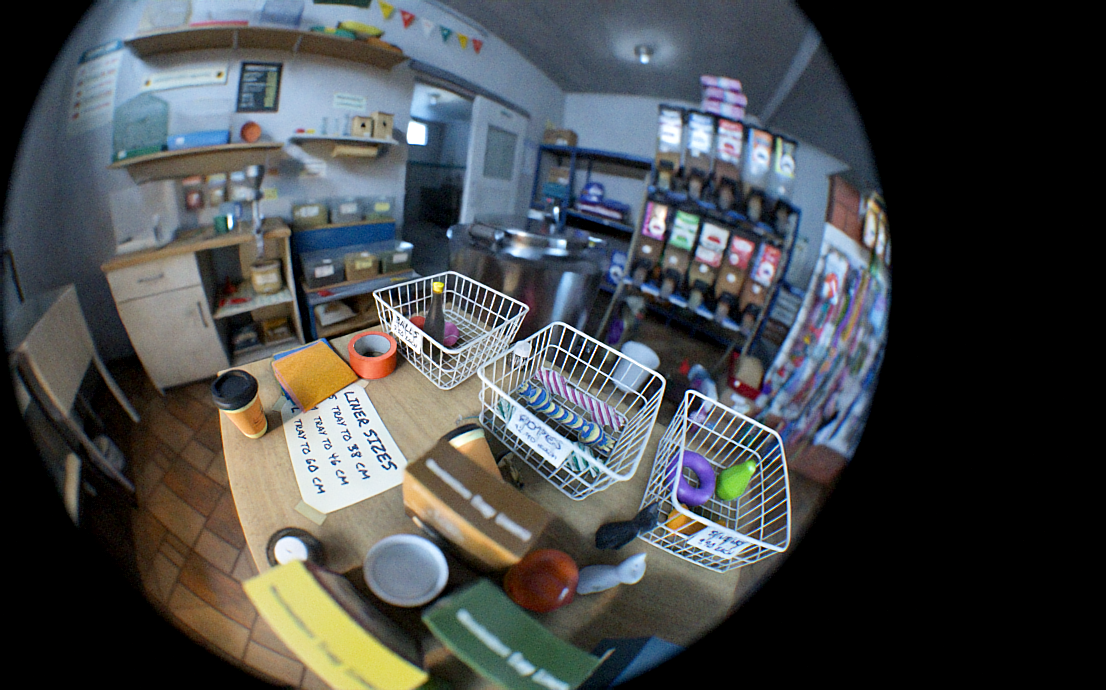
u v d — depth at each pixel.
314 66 1.248
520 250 1.069
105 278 0.693
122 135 0.520
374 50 1.253
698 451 0.282
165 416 0.738
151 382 0.868
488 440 0.378
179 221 1.041
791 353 0.470
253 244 1.441
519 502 0.158
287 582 0.068
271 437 0.312
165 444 0.605
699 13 0.585
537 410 0.421
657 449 0.319
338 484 0.270
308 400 0.395
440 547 0.206
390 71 1.609
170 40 0.453
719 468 0.224
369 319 1.742
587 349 1.283
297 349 0.516
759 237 0.834
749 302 0.895
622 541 0.162
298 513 0.213
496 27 1.876
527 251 1.065
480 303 1.131
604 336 2.094
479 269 1.095
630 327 1.600
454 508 0.154
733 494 0.138
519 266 0.987
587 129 3.275
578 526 0.220
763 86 0.722
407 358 0.548
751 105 1.114
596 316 2.459
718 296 1.102
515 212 3.391
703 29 0.711
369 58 1.374
